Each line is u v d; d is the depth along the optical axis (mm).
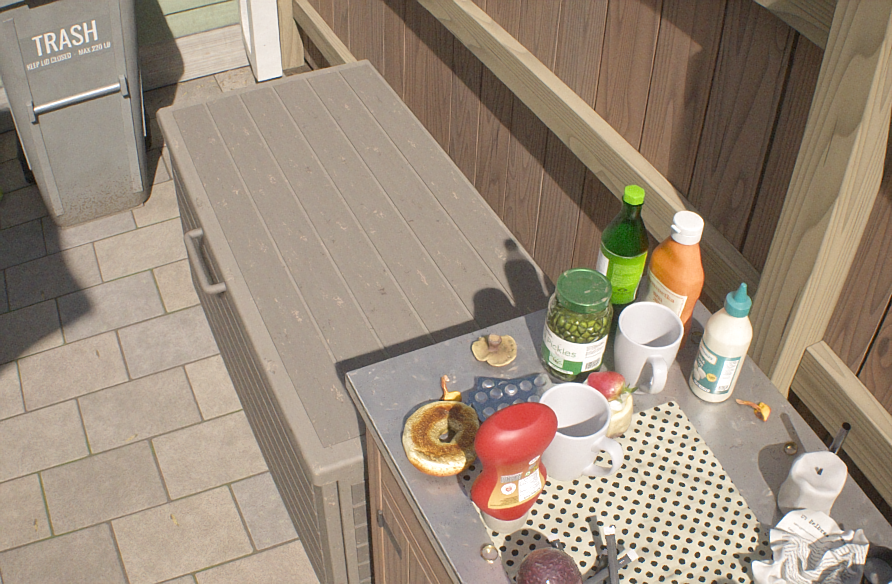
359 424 1518
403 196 1956
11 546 1937
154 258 2674
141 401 2281
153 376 2343
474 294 1747
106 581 1898
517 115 2031
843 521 1062
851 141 1033
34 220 2795
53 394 2281
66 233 2749
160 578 1916
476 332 1288
